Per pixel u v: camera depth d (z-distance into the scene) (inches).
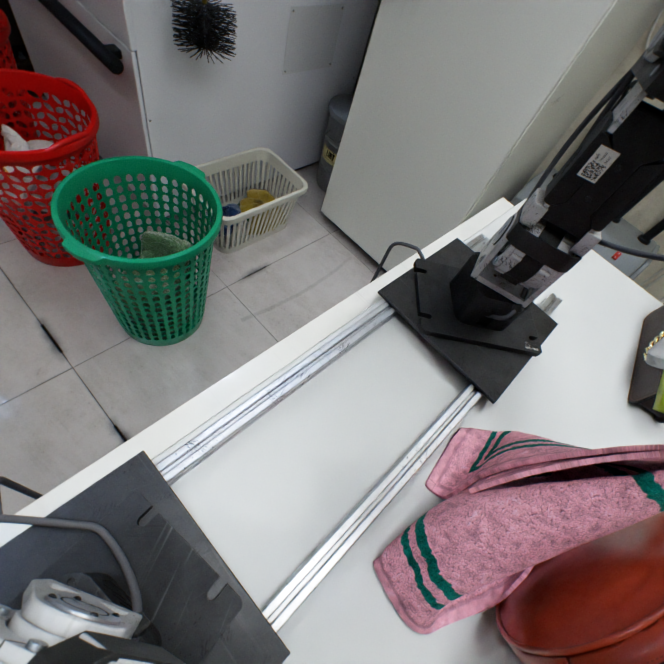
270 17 50.97
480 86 42.77
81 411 45.57
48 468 41.71
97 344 50.33
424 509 15.95
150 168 43.71
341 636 12.95
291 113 66.32
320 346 18.89
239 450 15.34
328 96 69.72
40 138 51.01
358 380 18.42
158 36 43.23
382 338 20.11
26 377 46.00
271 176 68.55
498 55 40.15
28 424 43.45
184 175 44.02
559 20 35.57
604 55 43.10
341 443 16.56
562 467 11.27
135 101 47.55
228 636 11.41
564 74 38.17
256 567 13.38
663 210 56.59
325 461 15.98
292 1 51.54
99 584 9.50
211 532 13.60
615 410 21.62
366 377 18.62
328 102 70.88
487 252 18.00
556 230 15.63
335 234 73.06
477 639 13.93
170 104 49.88
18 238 50.94
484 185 48.13
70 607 6.64
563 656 10.35
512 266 16.66
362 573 14.12
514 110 41.66
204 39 42.00
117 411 46.61
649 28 48.73
